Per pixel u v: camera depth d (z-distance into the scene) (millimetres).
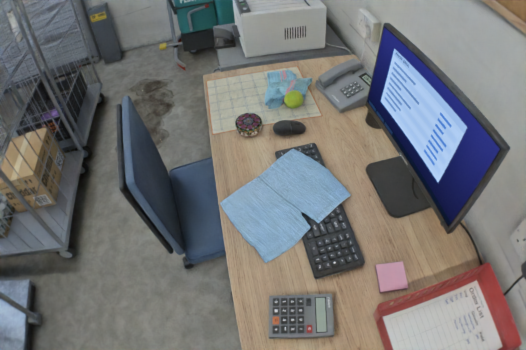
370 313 748
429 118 735
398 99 851
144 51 3110
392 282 784
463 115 614
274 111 1237
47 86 1574
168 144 2214
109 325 1435
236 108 1261
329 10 1739
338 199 940
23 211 1671
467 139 616
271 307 758
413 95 780
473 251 819
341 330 728
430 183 775
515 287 684
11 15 1356
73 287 1565
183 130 2293
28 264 1649
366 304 764
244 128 1129
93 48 2970
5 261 1656
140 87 2688
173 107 2469
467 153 623
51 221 1625
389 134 936
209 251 1194
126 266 1650
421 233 876
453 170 679
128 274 1620
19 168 1532
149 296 1541
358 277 813
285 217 929
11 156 1604
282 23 1423
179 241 1128
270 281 825
